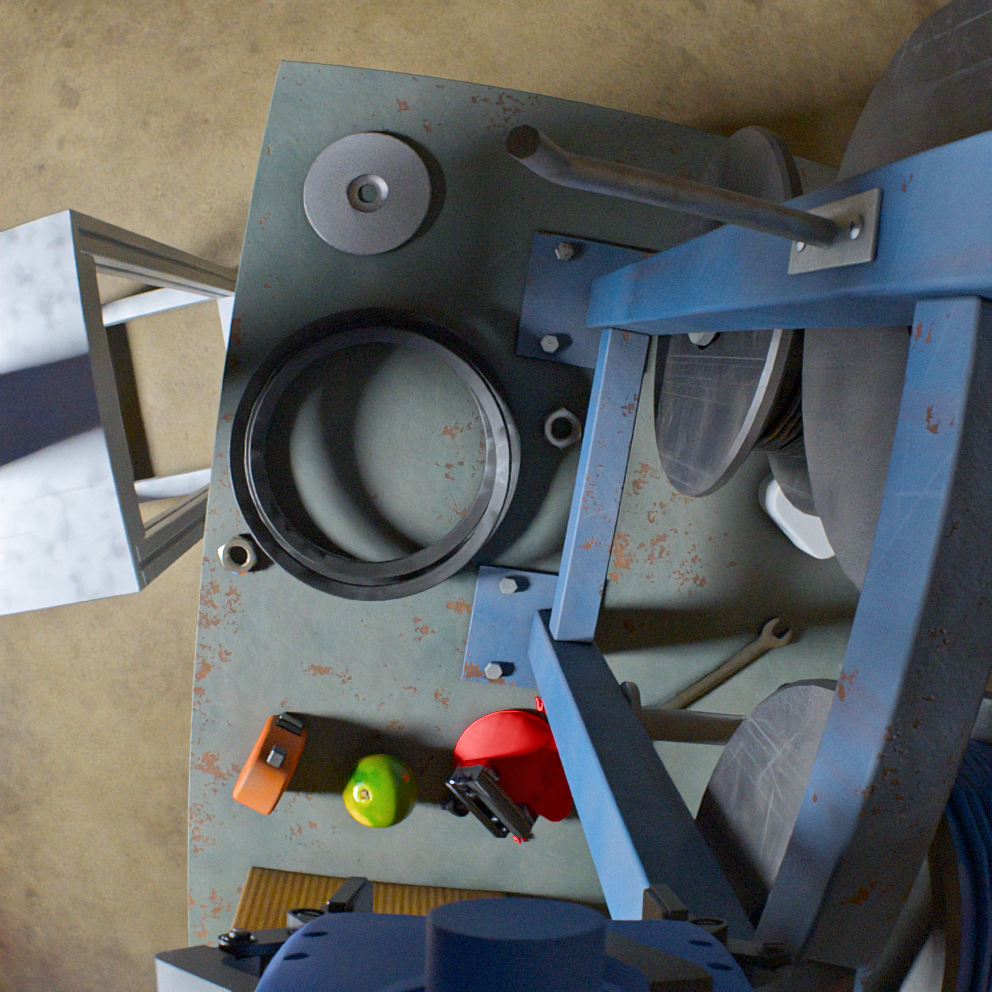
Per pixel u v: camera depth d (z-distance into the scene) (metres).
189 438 1.514
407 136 0.642
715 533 0.717
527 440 0.693
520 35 1.424
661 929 0.181
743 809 0.365
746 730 0.380
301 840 0.743
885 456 0.294
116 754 1.613
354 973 0.140
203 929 0.755
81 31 1.350
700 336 0.503
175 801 1.639
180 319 1.475
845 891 0.201
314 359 0.633
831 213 0.243
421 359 0.675
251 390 0.633
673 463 0.561
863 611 0.213
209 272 1.185
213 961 0.183
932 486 0.188
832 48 1.458
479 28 1.416
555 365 0.683
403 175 0.644
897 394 0.290
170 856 1.661
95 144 1.400
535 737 0.722
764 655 0.741
